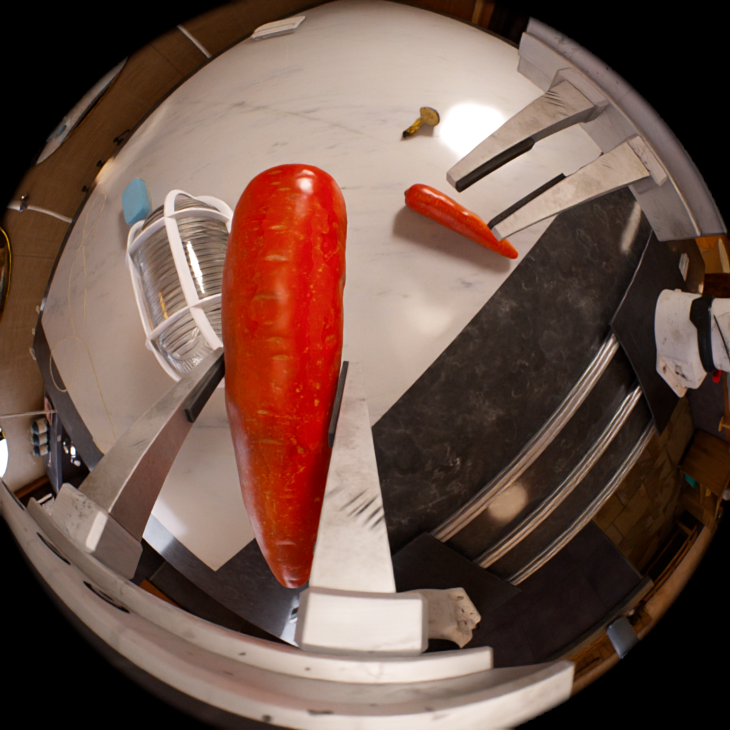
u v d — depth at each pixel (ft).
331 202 0.254
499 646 1.992
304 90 1.010
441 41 0.863
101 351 1.284
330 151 1.069
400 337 1.164
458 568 1.211
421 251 1.112
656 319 0.947
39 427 2.509
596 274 1.055
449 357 1.164
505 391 1.166
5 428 1.592
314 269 0.248
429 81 0.958
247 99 1.027
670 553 3.374
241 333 0.243
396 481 1.250
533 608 2.167
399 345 1.169
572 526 1.208
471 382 1.171
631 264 1.017
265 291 0.236
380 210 1.099
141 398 1.293
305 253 0.241
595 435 1.159
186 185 1.122
